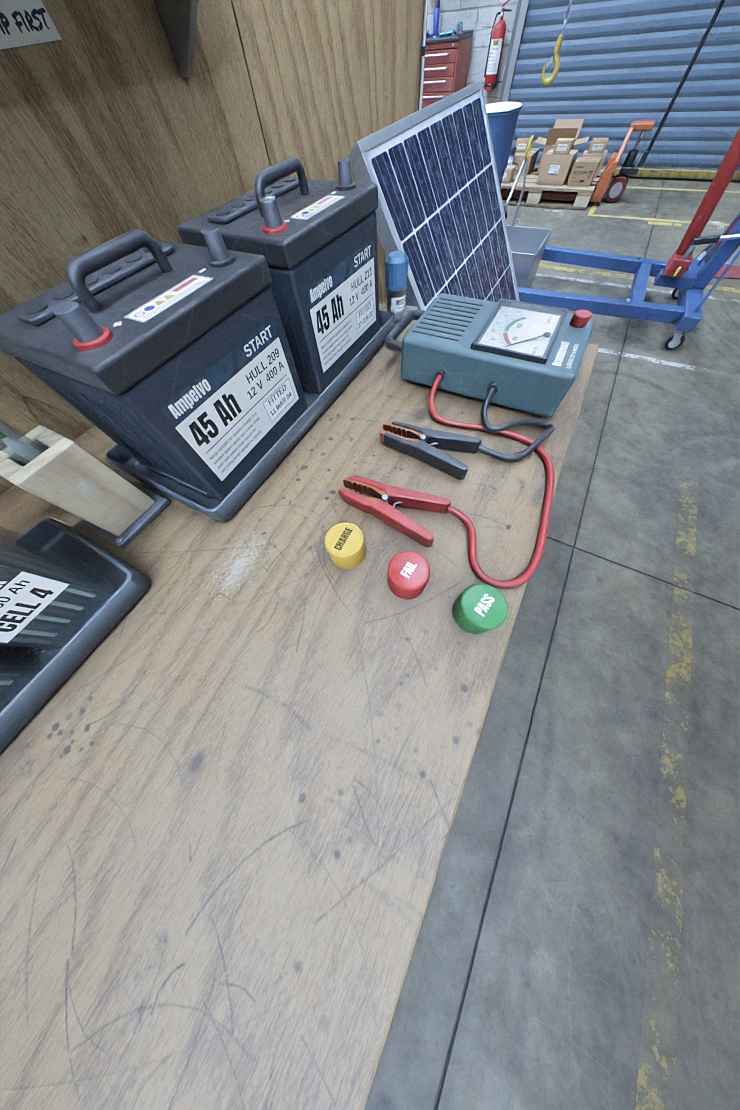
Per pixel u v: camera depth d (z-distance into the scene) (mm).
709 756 869
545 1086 627
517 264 1918
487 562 291
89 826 213
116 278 251
